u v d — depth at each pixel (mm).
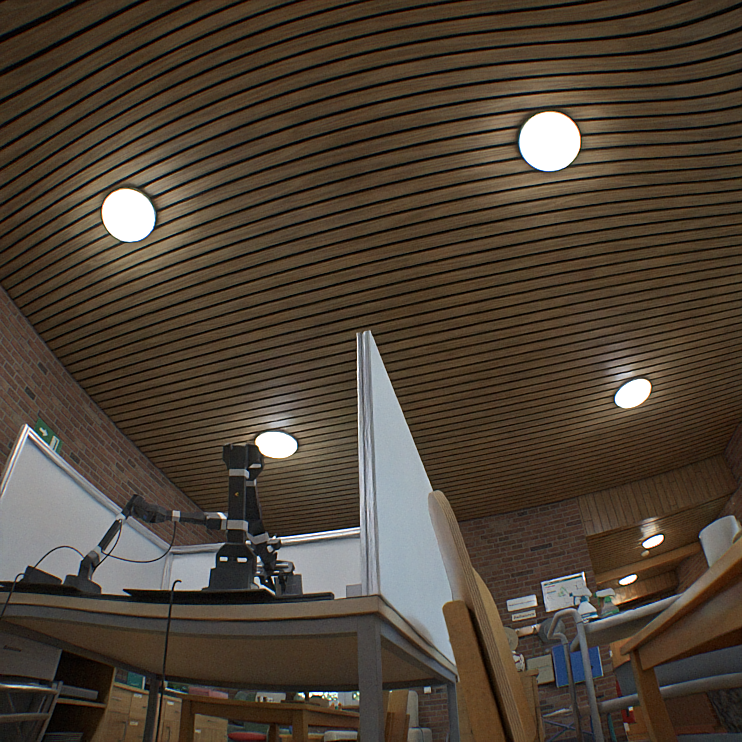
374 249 2624
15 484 1412
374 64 1853
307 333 3056
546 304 2934
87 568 1154
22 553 1349
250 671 1388
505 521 4939
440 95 1975
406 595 978
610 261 2682
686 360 3354
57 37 1571
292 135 2107
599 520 4601
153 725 1613
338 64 1846
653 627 837
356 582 1949
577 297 2893
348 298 2865
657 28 1623
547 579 4364
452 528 490
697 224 2431
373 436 1023
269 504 4676
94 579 1689
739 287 2784
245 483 1170
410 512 1257
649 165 2176
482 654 404
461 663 388
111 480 3467
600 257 2663
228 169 2213
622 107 1939
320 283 2777
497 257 2674
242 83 1877
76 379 3271
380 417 1136
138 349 3083
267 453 3915
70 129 1890
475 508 4891
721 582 569
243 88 1897
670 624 806
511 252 2649
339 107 2013
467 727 1495
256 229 2489
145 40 1632
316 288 2838
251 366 3252
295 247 2589
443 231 2579
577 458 4294
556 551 4536
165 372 3260
